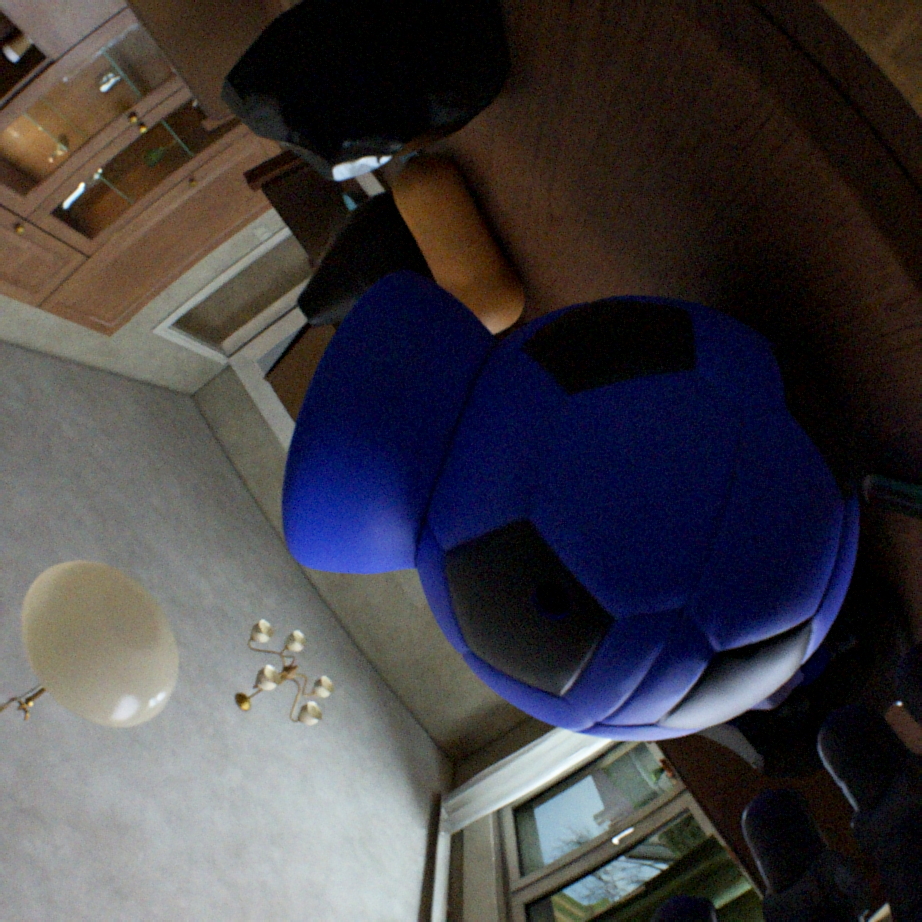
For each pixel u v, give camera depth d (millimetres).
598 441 106
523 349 136
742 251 142
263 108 151
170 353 3489
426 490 136
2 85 936
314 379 125
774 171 110
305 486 128
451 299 156
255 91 144
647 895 1674
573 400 113
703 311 133
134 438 2978
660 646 101
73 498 2099
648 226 179
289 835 1916
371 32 140
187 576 2651
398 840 2599
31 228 1396
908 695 79
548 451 112
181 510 3031
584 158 184
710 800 401
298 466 126
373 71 150
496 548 115
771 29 95
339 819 2312
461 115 184
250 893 1473
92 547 2042
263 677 2075
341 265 415
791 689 128
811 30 95
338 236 416
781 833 93
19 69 938
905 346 105
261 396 4101
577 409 112
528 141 211
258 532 3929
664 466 101
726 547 97
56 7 815
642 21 108
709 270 164
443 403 134
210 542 3133
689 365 111
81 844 1058
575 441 109
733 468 99
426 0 140
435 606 143
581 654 107
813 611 104
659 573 98
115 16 966
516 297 339
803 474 101
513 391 124
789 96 93
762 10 97
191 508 3168
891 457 132
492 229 334
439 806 3358
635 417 106
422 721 4185
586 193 201
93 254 1745
